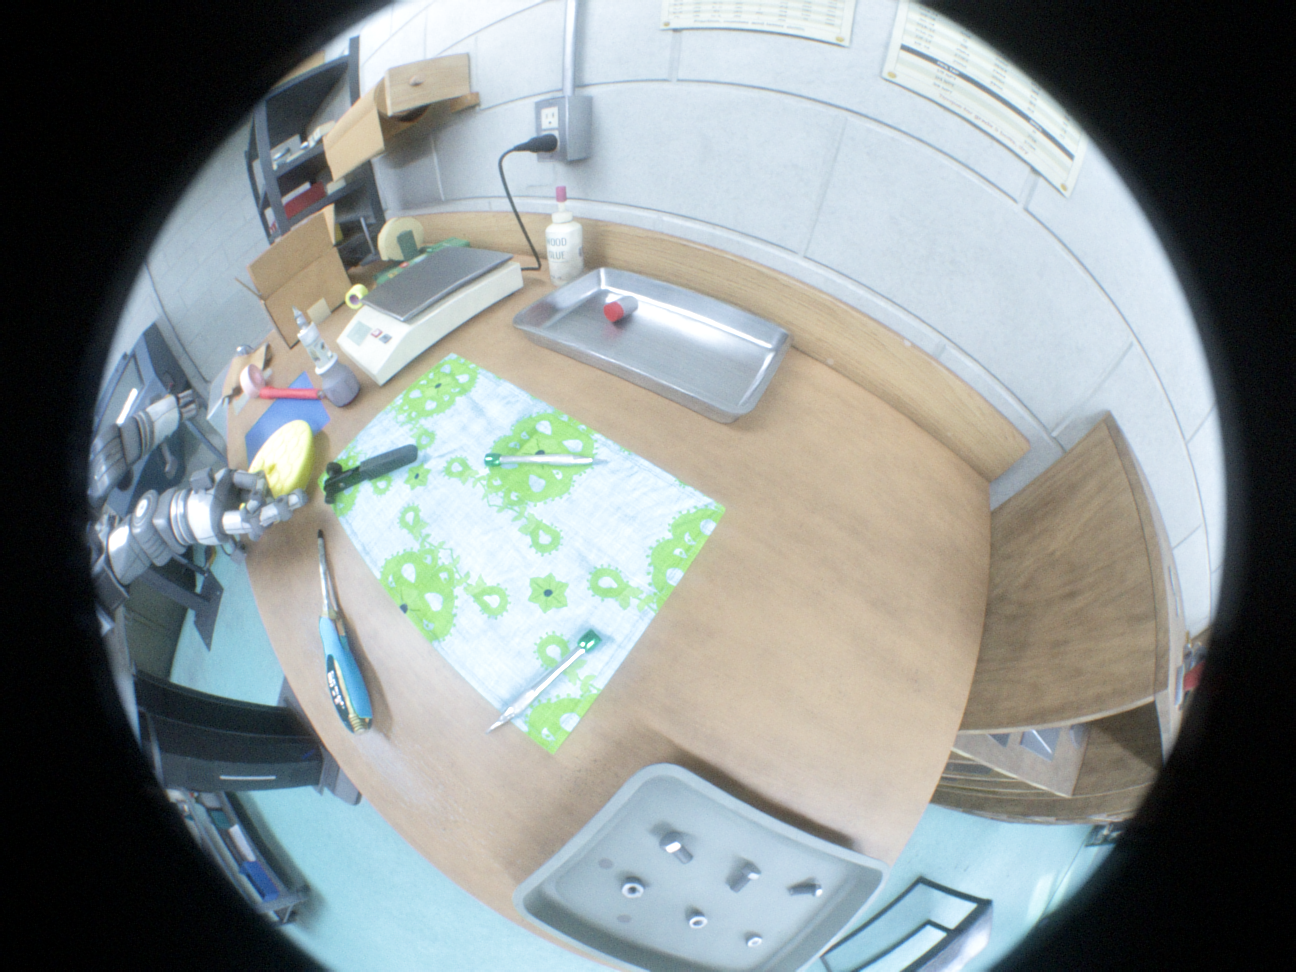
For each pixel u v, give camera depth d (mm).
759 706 215
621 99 226
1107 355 113
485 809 162
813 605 252
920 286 259
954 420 326
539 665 218
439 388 336
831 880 137
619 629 235
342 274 422
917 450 346
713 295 416
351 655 190
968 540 292
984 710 215
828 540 280
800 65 115
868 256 273
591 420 323
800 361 397
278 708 493
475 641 221
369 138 201
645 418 328
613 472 296
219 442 1005
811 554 273
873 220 236
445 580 239
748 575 262
